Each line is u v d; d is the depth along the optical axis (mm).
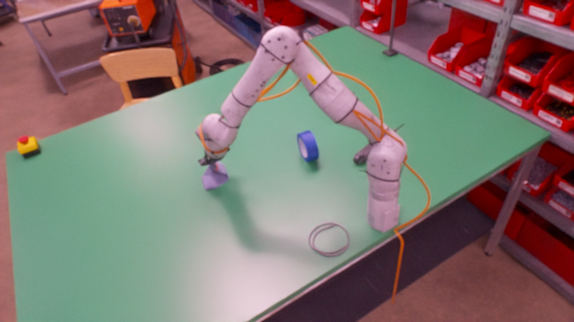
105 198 1489
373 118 1080
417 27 2329
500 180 1908
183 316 1114
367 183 1422
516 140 1514
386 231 1262
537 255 1953
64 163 1665
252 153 1600
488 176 1430
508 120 1604
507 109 1706
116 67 2508
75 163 1658
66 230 1390
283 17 3418
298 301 1755
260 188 1453
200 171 1550
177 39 2995
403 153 1083
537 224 2069
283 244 1262
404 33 2289
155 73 2574
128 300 1167
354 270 1842
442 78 1871
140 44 2600
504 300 1905
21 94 3816
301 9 3342
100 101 3587
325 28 3155
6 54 4530
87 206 1467
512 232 2035
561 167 1760
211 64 3906
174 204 1434
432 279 2019
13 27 5128
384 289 1759
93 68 4076
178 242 1306
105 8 2544
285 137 1656
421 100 1758
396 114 1701
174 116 1844
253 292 1149
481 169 1421
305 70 1062
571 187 1618
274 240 1277
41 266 1286
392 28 1985
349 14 2550
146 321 1114
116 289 1198
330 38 2278
